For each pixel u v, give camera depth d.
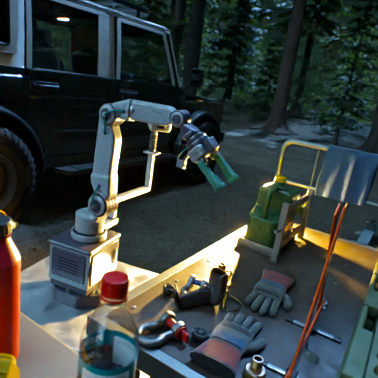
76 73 3.029
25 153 2.647
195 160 1.025
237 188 5.035
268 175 6.172
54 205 3.441
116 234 1.355
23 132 2.782
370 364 0.809
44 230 2.889
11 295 0.570
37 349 0.652
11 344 0.594
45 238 2.752
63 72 2.921
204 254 1.436
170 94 4.173
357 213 4.681
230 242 1.590
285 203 1.410
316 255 1.585
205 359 0.841
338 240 1.803
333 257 1.589
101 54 3.255
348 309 1.189
